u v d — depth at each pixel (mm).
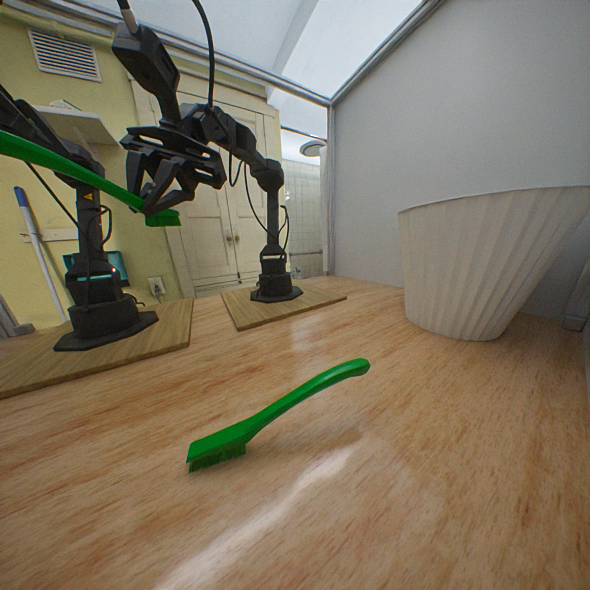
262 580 92
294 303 535
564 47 270
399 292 618
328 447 164
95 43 701
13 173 686
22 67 618
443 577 87
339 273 970
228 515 121
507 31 318
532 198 194
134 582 90
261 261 602
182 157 214
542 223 202
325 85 1118
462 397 202
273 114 1153
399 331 363
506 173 377
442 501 119
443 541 100
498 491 119
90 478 141
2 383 240
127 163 199
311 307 505
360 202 754
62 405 218
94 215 361
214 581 91
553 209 194
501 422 168
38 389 246
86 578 90
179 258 1106
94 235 389
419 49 454
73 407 216
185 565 97
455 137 440
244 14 704
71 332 396
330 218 903
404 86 511
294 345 339
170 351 340
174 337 369
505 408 182
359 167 720
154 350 324
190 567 97
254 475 145
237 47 843
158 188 200
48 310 860
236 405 216
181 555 101
